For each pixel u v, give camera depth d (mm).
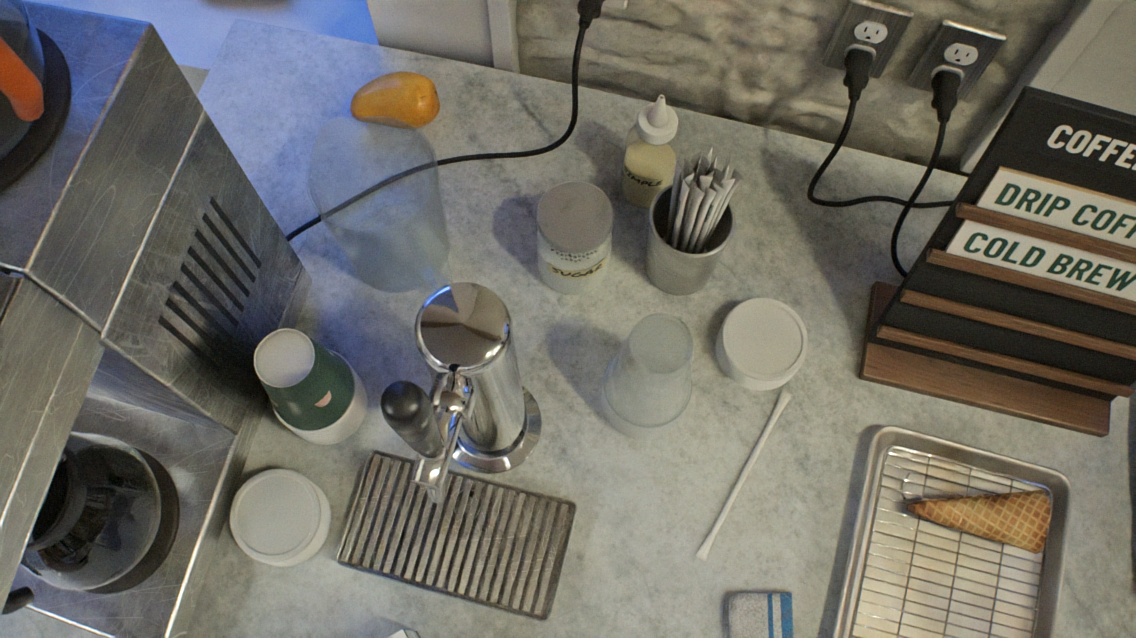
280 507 902
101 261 604
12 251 530
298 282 979
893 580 916
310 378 833
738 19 993
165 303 706
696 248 961
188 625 883
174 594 854
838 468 961
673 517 943
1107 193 727
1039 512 863
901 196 1080
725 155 1099
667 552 930
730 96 1111
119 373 745
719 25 1003
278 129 1112
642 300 1031
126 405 923
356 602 911
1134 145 677
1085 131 681
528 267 1045
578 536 936
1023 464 936
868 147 1137
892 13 886
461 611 909
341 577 920
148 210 649
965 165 1077
